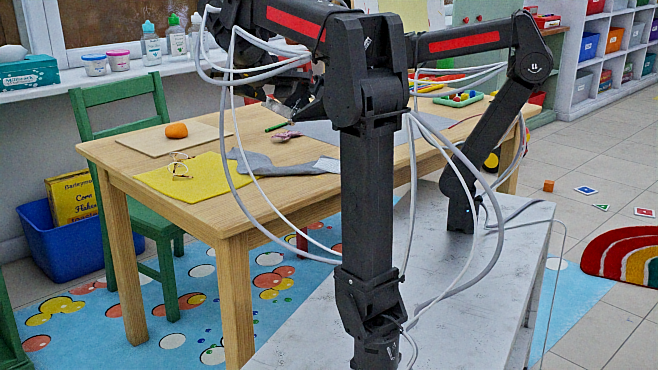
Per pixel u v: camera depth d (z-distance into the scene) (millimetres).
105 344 1515
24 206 1865
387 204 692
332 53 618
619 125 3360
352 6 2051
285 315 1636
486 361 781
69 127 1939
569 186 2509
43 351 1488
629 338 1537
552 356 1471
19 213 1802
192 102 2251
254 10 744
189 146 1283
